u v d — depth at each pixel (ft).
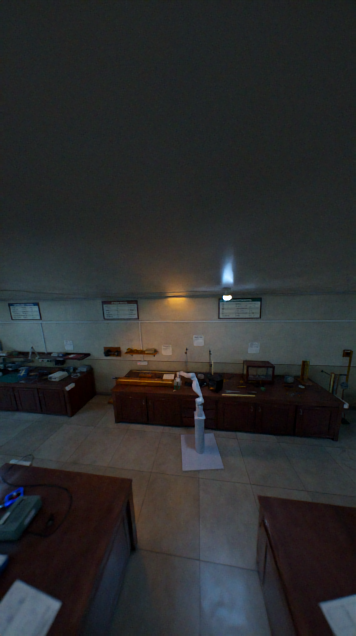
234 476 6.100
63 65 0.283
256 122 0.379
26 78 0.299
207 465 6.503
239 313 9.517
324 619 2.282
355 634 2.172
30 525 3.317
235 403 7.795
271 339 9.577
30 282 2.893
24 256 1.370
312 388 8.326
